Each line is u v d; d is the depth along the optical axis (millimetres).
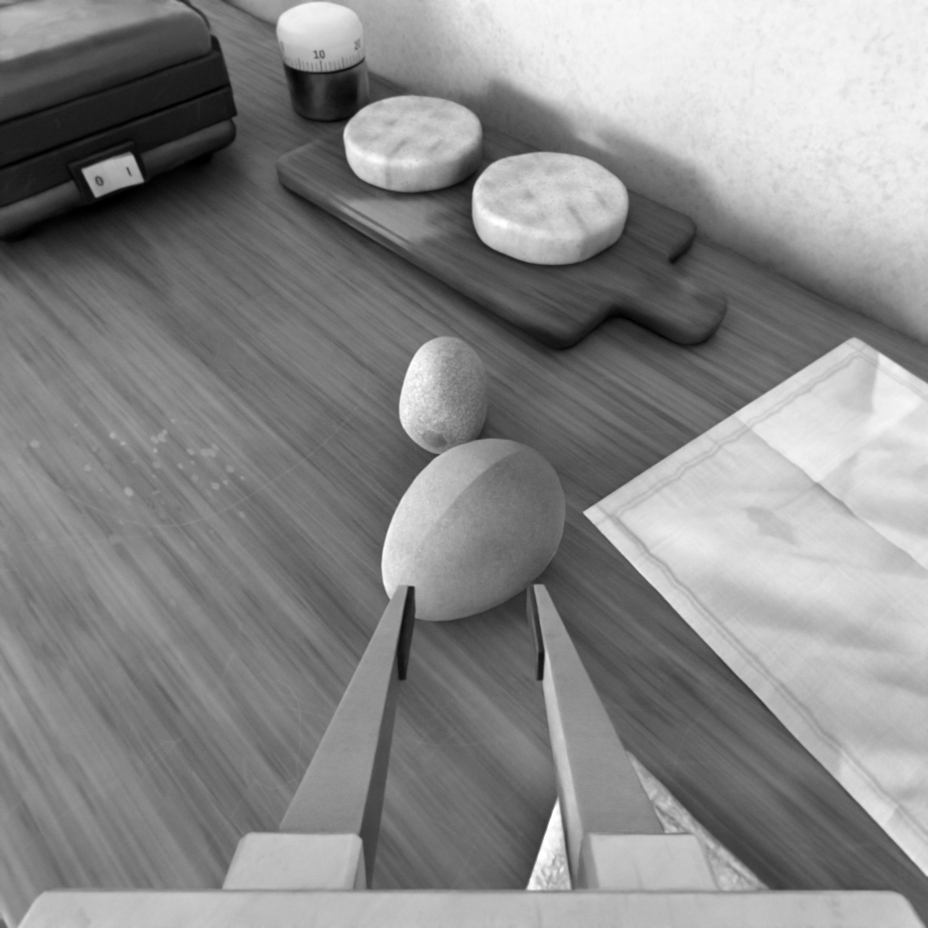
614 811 112
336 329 342
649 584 255
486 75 464
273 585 253
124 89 360
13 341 333
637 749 218
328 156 417
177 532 266
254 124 474
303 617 245
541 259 346
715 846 192
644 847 102
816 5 302
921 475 288
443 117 408
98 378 318
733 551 263
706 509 276
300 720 222
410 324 345
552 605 180
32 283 361
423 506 214
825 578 257
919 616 247
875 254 347
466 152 386
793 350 337
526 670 234
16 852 198
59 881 194
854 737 221
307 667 233
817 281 379
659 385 320
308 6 450
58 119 345
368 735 130
